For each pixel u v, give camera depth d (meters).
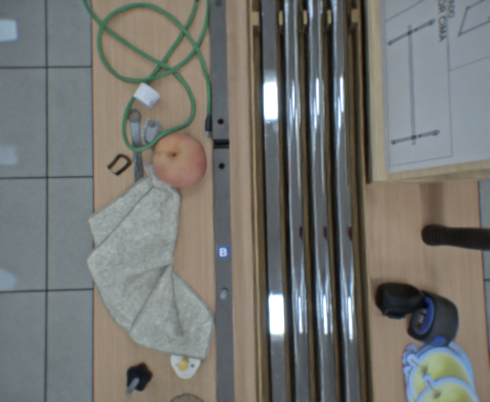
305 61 0.602
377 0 0.542
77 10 1.408
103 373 0.580
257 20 0.574
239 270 0.589
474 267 0.592
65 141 1.383
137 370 0.568
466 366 0.568
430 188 0.597
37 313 1.351
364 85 0.598
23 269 1.358
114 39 0.606
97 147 0.597
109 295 0.563
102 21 0.607
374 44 0.534
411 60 0.500
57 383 1.339
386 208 0.595
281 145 0.595
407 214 0.595
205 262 0.589
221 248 0.565
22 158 1.378
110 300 0.564
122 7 0.601
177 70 0.604
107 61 0.604
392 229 0.594
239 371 0.581
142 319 0.556
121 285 0.561
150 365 0.581
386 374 0.582
